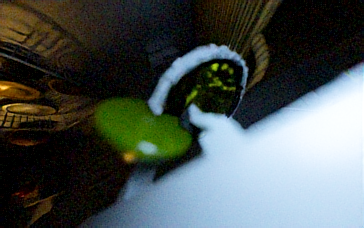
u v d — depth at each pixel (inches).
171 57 10.82
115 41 7.84
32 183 12.41
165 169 12.31
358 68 8.29
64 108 11.56
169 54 9.78
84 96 11.40
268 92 12.10
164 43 9.66
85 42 7.14
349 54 9.14
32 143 11.73
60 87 8.73
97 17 6.29
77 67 8.39
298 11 10.40
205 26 6.70
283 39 10.41
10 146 13.91
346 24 8.96
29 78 7.21
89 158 14.82
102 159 14.24
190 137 2.13
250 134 11.39
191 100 2.79
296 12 10.43
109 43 7.79
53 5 5.25
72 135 15.55
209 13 5.59
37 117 11.34
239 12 3.55
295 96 11.42
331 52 11.70
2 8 4.69
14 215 14.98
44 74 7.78
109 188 13.12
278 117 11.25
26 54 6.33
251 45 3.39
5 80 6.73
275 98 11.78
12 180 16.71
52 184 13.24
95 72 9.40
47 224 13.30
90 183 13.71
